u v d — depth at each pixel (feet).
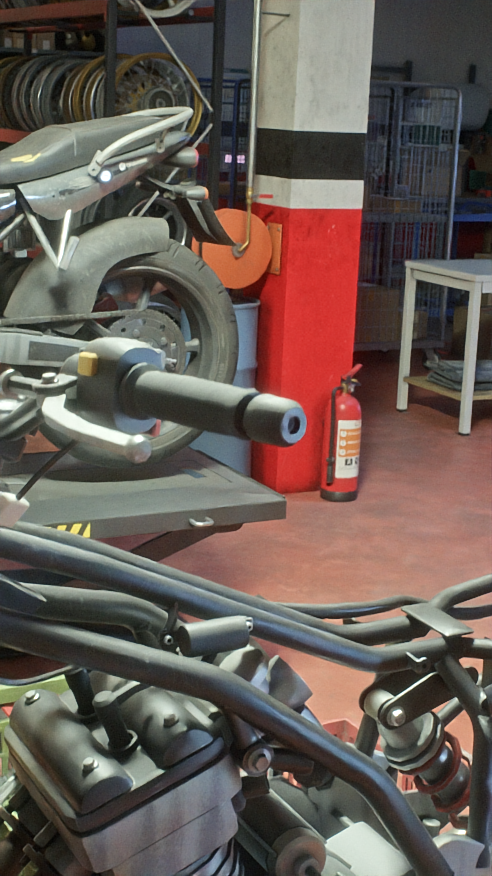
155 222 11.911
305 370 19.026
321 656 4.634
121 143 11.168
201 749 4.264
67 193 11.152
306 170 18.362
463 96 40.386
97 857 4.173
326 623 4.908
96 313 11.646
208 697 4.187
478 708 4.791
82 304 11.582
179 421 3.269
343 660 4.667
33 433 3.821
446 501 19.305
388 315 28.178
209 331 12.298
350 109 18.457
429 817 5.769
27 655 13.377
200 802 4.284
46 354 11.411
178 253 11.963
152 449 12.236
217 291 12.190
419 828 4.578
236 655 4.525
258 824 4.790
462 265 24.021
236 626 4.313
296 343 18.869
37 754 4.444
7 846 4.556
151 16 22.608
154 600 4.299
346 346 19.237
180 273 12.004
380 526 18.014
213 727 4.343
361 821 5.524
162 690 4.529
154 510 11.536
